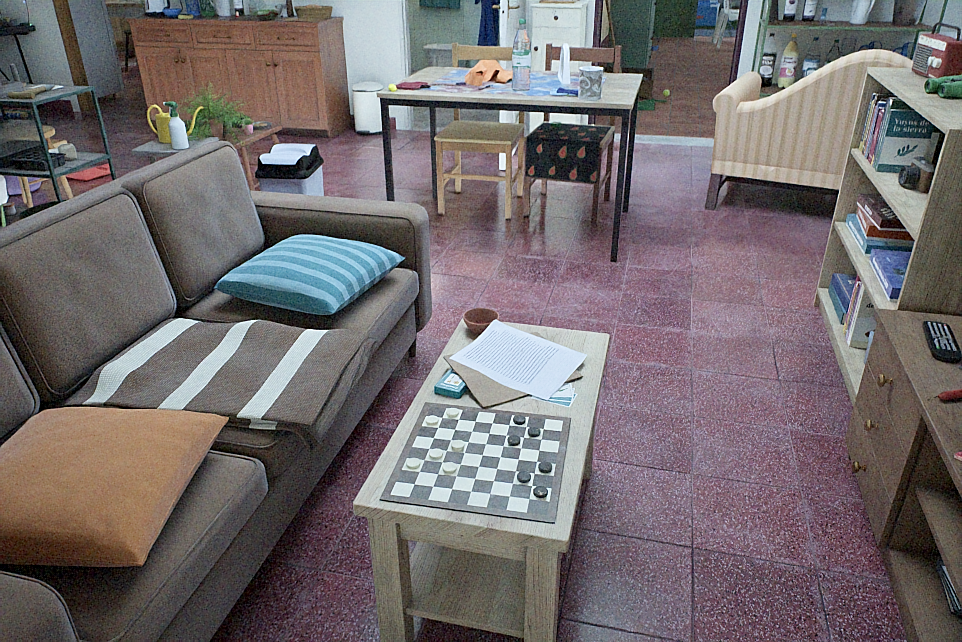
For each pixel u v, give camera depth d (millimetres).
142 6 8091
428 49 8226
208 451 1620
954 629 1589
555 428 1615
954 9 4756
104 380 1763
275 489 1699
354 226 2488
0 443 1586
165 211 2075
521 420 1630
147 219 2045
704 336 2912
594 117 5815
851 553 1890
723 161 4134
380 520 1439
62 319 1719
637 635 1672
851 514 2016
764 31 4674
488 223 4067
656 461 2223
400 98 3452
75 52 6566
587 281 3380
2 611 1005
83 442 1393
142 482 1325
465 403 1708
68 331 1734
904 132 2467
